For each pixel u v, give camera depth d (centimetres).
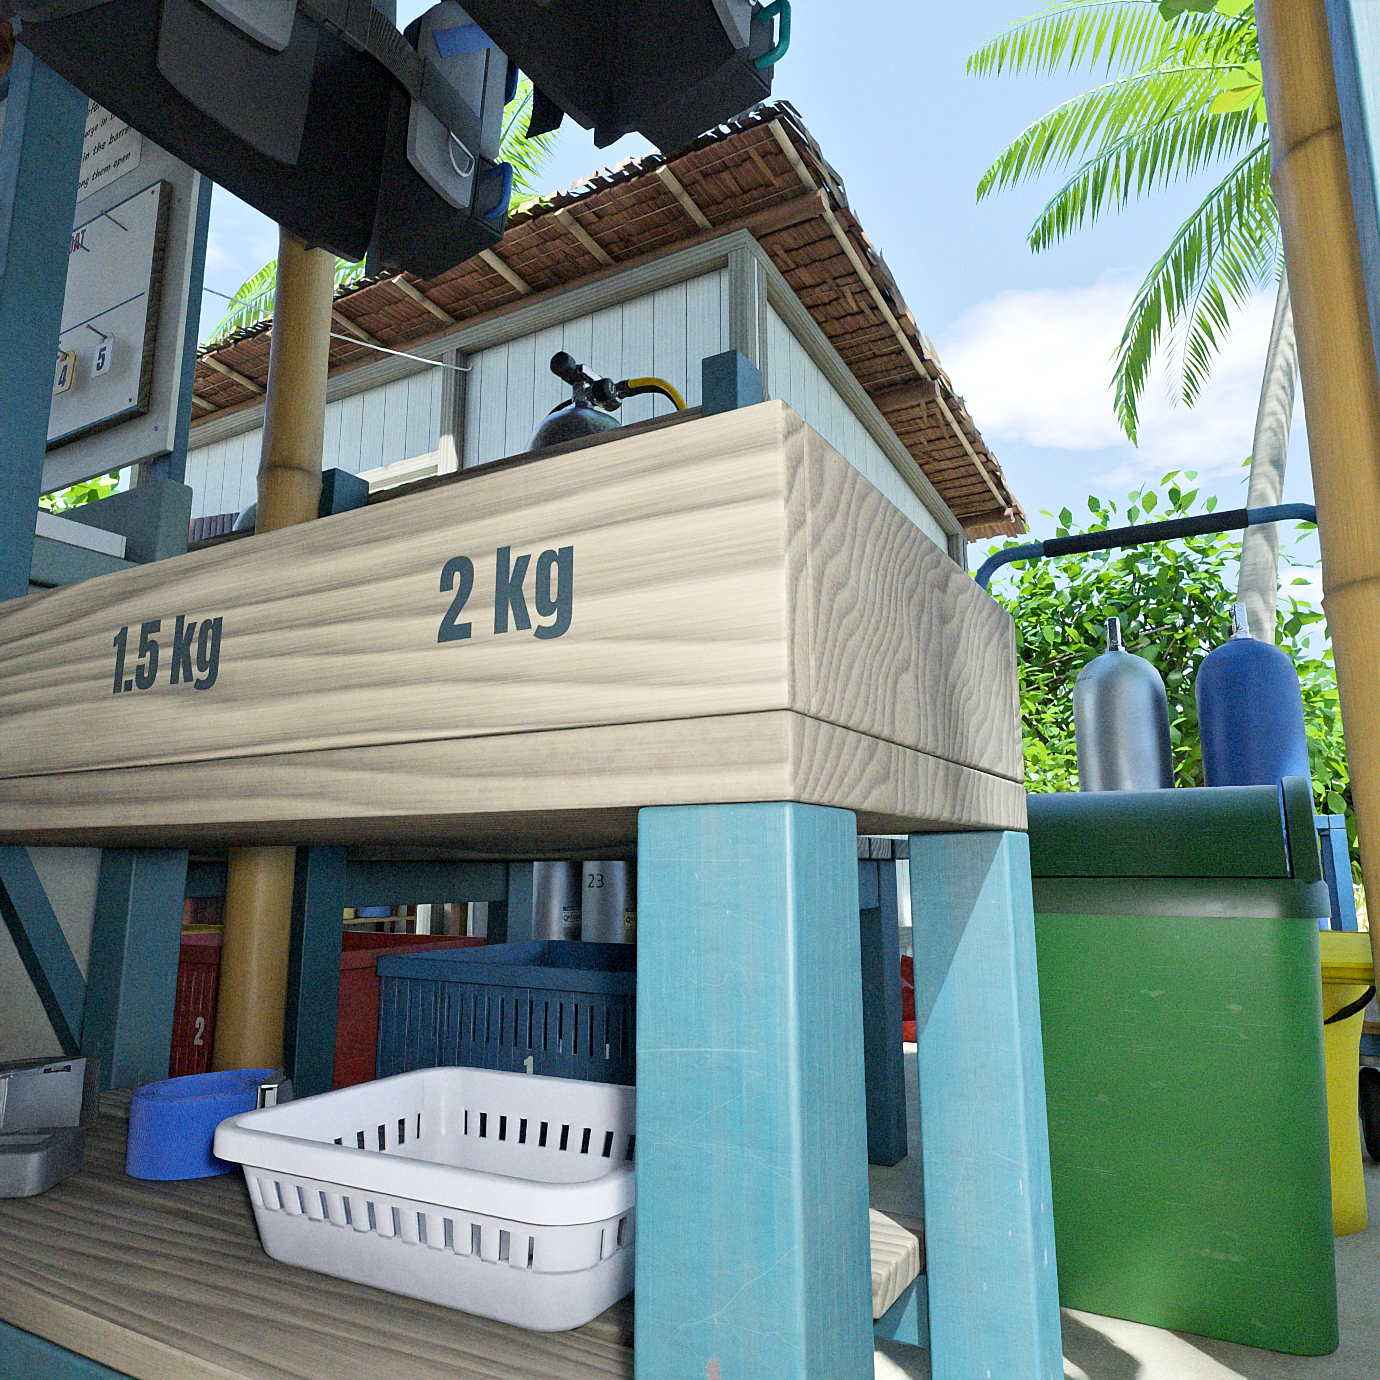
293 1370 41.9
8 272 119.6
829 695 35.4
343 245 116.7
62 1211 61.3
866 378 440.8
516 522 39.7
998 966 56.1
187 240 155.7
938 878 58.6
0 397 117.5
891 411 467.8
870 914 144.0
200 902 416.6
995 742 56.6
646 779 34.6
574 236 361.6
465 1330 45.5
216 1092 75.3
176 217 158.3
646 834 34.2
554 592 38.1
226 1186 66.1
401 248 115.0
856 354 424.5
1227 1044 88.5
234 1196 64.1
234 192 105.7
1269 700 189.4
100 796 51.5
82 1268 52.6
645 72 97.9
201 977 166.8
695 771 33.6
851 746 36.8
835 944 33.7
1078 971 95.3
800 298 389.8
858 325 409.1
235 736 46.6
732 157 322.9
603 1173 61.6
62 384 161.2
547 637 37.8
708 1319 30.3
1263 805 94.3
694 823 33.3
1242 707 190.9
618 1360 42.7
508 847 132.9
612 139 101.7
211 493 485.3
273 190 108.4
